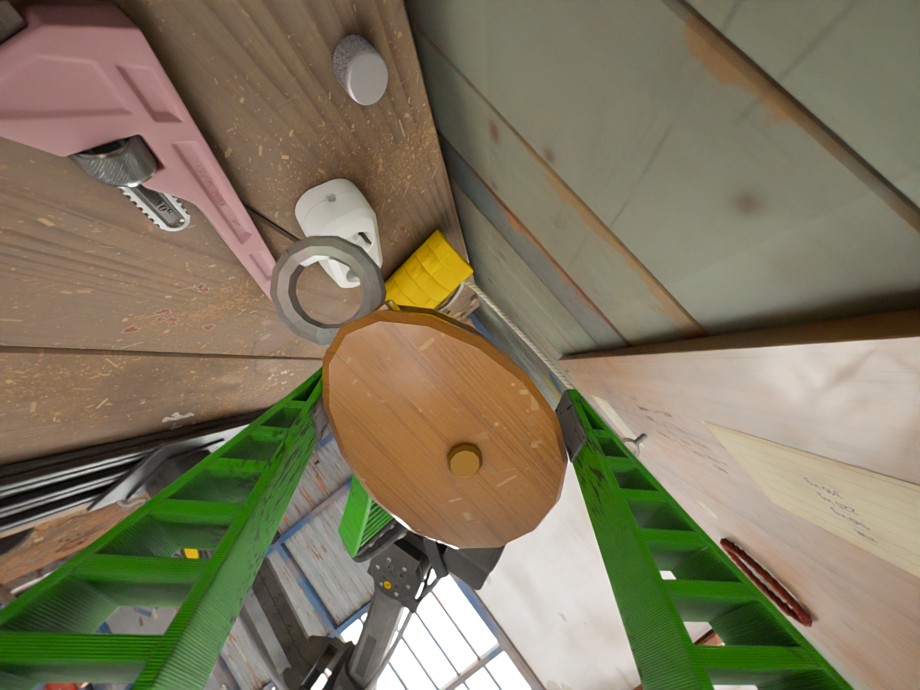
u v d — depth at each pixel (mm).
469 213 567
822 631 440
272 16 156
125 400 311
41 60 110
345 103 216
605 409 647
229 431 477
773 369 175
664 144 160
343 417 92
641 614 67
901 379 121
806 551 302
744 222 153
